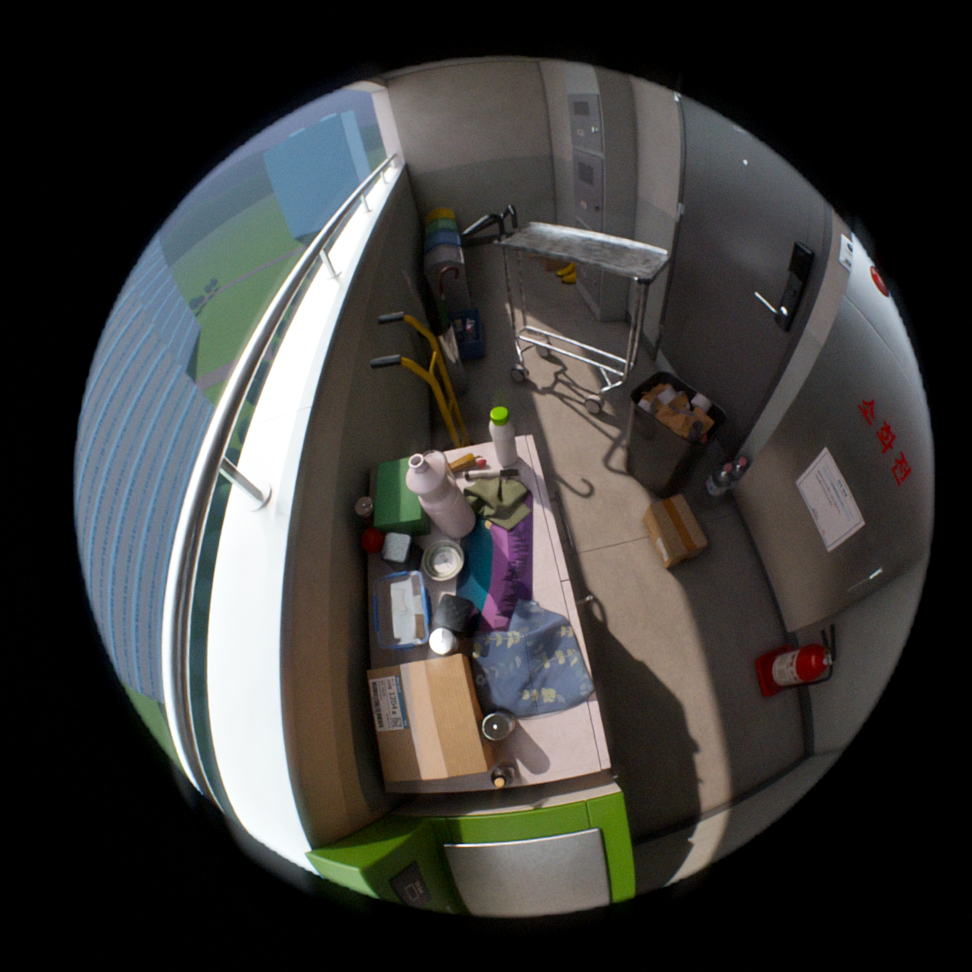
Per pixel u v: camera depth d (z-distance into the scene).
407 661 0.692
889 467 0.537
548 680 0.641
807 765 0.779
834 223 0.489
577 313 2.623
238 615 0.458
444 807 0.558
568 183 2.660
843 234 0.469
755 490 1.207
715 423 1.444
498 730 0.525
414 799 0.623
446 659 0.606
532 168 2.848
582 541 1.680
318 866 0.213
